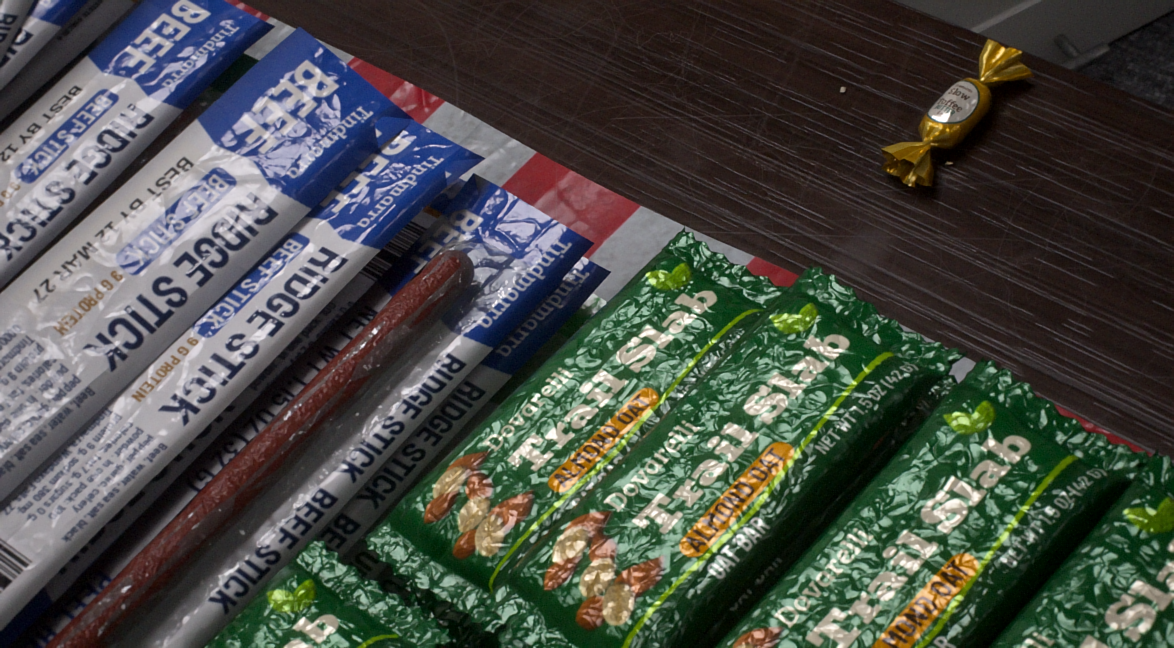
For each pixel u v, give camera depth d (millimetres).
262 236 787
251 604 660
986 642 596
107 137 878
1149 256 780
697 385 666
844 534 619
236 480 726
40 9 921
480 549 672
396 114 813
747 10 911
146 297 777
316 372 766
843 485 645
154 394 760
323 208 795
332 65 819
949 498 617
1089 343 764
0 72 906
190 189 796
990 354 772
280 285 775
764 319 675
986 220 809
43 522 737
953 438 629
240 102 811
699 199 853
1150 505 599
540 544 645
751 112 874
